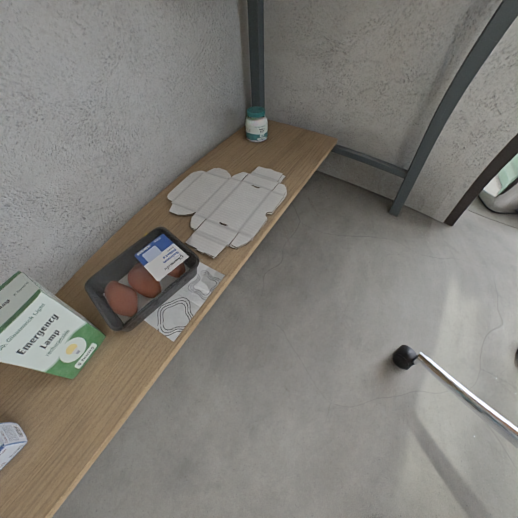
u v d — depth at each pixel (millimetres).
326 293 727
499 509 434
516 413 516
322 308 702
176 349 458
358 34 594
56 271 545
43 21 345
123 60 457
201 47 600
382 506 439
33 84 362
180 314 490
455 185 742
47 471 340
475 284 714
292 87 811
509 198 826
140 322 475
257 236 590
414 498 443
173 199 662
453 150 672
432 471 465
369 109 730
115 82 466
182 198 661
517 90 523
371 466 477
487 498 442
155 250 519
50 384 413
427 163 749
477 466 467
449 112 551
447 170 724
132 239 603
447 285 718
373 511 435
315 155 767
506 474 460
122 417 384
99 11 392
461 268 750
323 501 448
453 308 674
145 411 564
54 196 470
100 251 587
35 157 407
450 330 638
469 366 579
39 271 505
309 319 686
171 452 512
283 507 446
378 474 468
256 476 481
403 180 786
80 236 570
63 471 339
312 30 640
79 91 419
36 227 462
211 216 619
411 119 680
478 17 483
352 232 849
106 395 404
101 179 554
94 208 573
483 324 639
